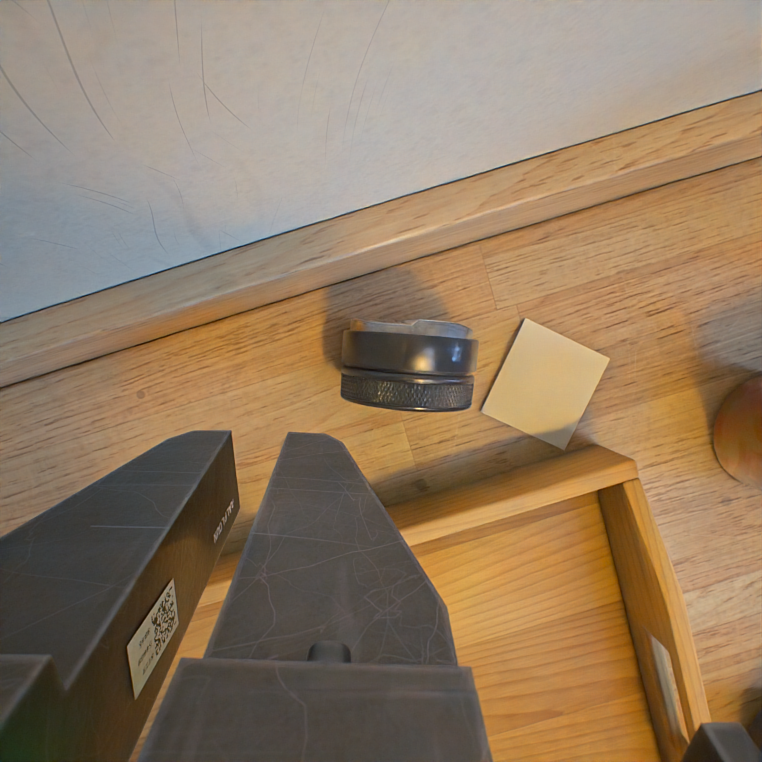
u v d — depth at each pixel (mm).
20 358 218
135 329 232
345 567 75
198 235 185
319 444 114
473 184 212
